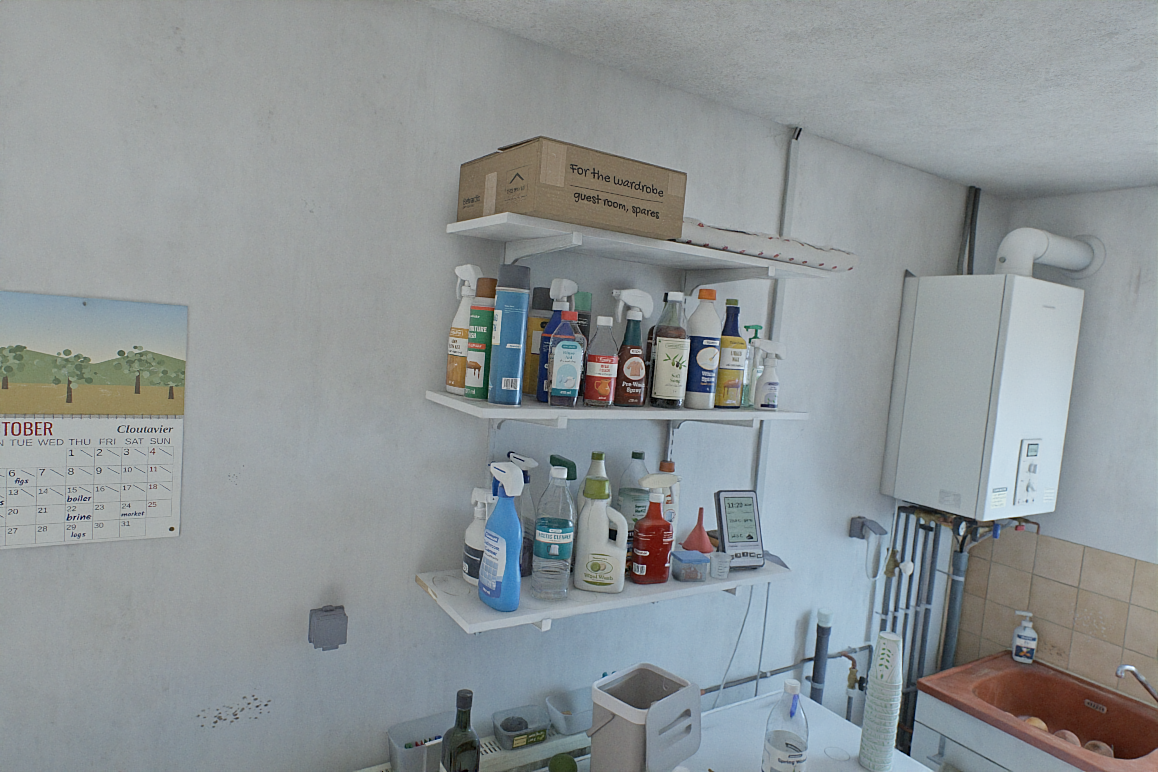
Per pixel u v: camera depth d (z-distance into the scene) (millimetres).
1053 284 2220
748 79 1698
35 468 1179
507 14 1454
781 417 1705
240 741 1406
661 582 1615
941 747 2275
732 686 2109
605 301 1756
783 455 2170
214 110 1263
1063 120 1798
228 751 1396
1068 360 2329
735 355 1670
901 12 1310
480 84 1522
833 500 2324
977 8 1272
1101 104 1672
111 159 1190
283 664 1434
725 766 1740
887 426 2431
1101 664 2413
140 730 1308
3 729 1197
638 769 1489
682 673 2041
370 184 1422
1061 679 2444
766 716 1993
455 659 1642
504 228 1349
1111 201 2429
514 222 1272
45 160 1144
